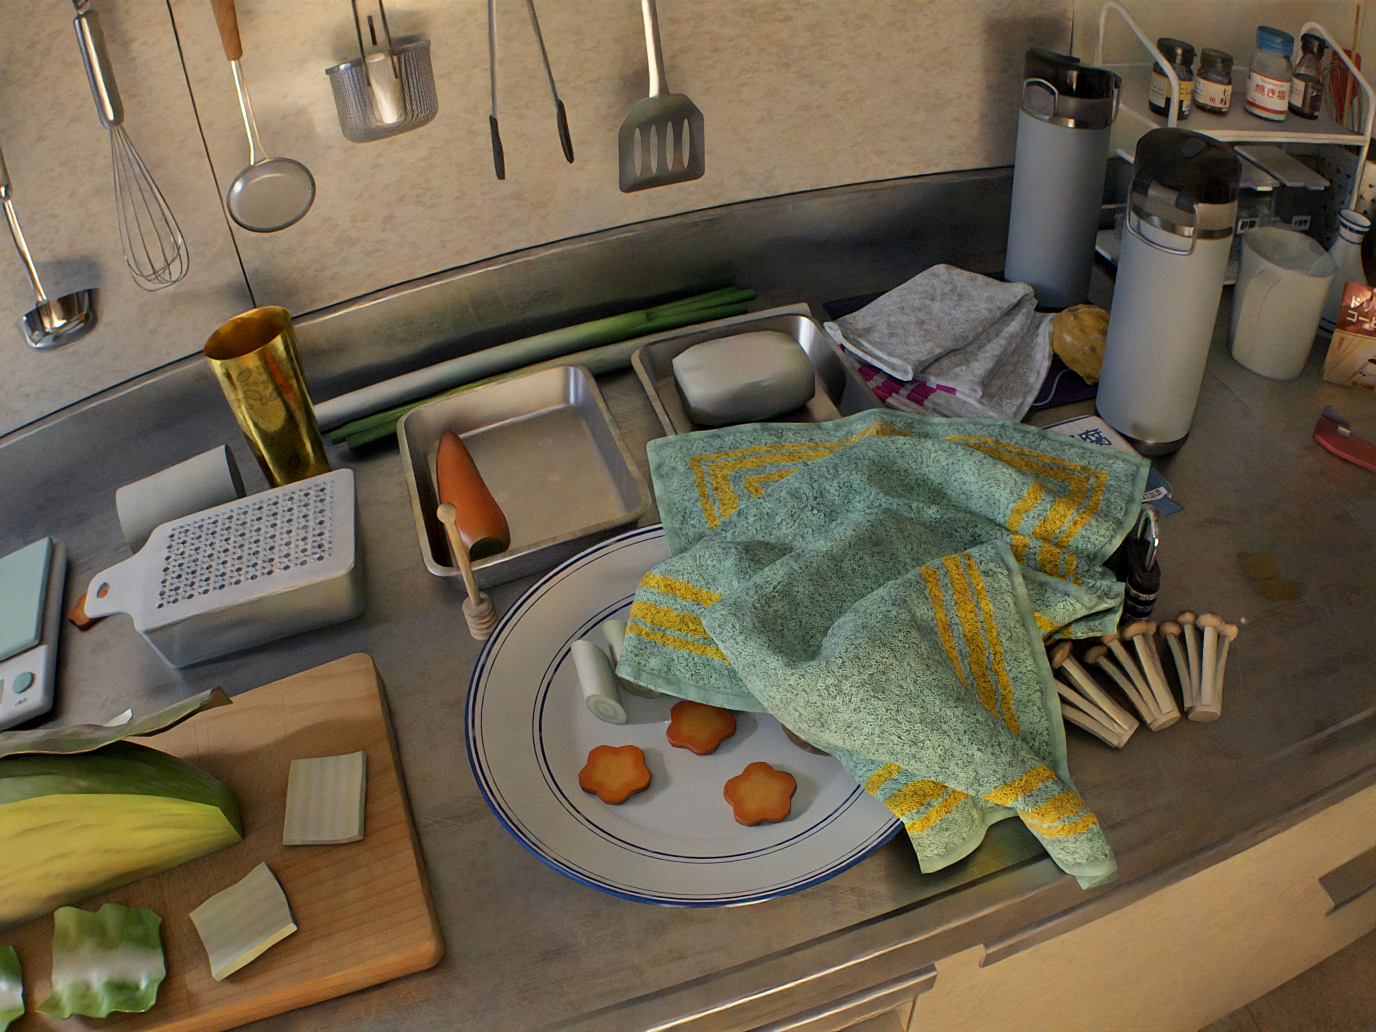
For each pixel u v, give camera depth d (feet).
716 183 2.834
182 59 2.004
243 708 2.079
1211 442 2.584
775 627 1.887
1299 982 4.423
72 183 2.095
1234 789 1.904
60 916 1.725
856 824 1.842
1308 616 2.187
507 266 2.770
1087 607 2.000
